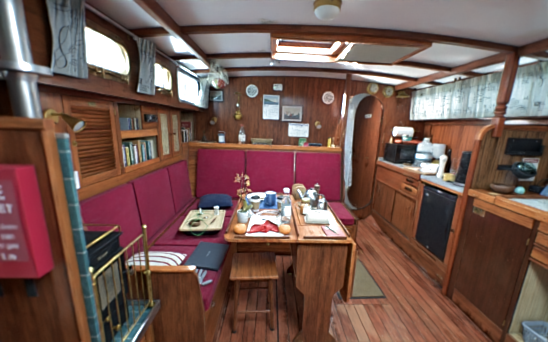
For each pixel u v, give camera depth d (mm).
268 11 1338
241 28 1504
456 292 1932
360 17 1398
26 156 633
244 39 1773
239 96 3166
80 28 1003
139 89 1578
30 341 763
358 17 1399
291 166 2978
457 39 1576
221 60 2316
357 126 3910
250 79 3124
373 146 3518
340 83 3186
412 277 2277
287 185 2965
